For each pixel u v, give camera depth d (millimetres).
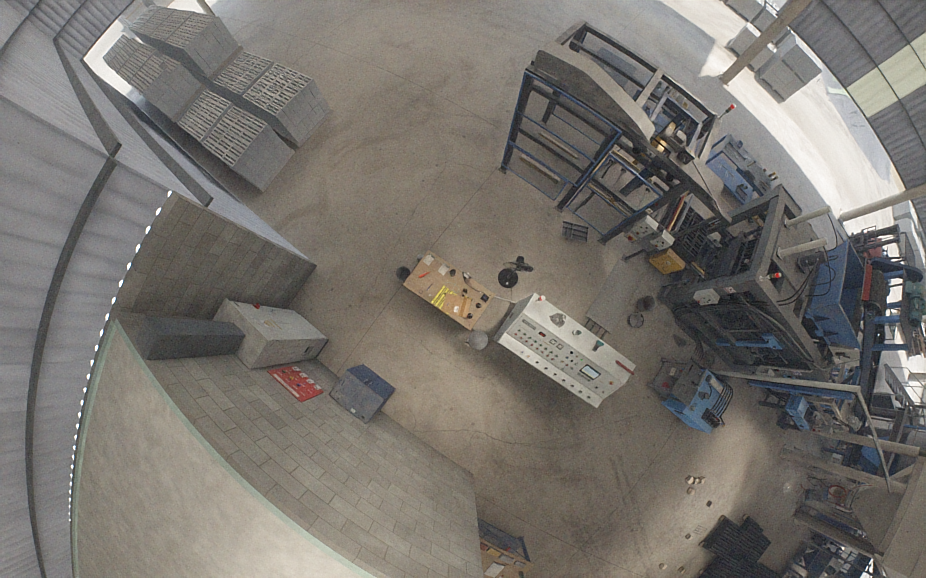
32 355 1143
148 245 1987
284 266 4284
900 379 4905
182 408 1881
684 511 4783
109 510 1802
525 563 3968
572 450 4921
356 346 5055
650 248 4328
